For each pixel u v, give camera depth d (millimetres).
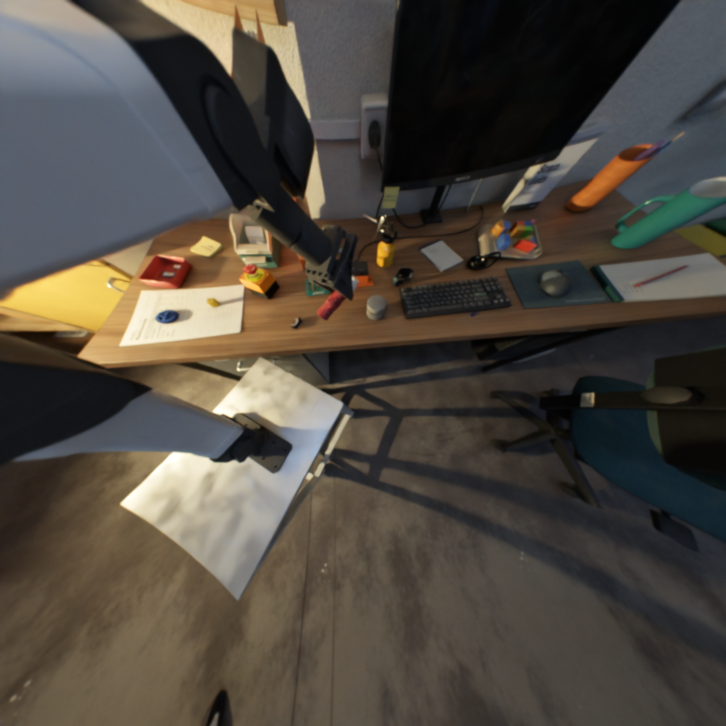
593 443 697
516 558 893
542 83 470
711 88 704
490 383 1209
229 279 609
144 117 125
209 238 686
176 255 645
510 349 803
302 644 806
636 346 1317
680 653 853
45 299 747
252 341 512
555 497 980
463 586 855
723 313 552
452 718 769
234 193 164
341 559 874
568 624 845
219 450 291
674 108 713
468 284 577
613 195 734
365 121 542
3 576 932
